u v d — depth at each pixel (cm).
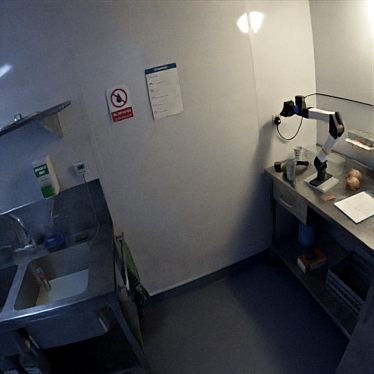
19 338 116.4
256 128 182.7
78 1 119.4
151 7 133.4
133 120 155.3
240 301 200.1
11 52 116.6
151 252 193.3
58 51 126.6
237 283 217.6
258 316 183.5
